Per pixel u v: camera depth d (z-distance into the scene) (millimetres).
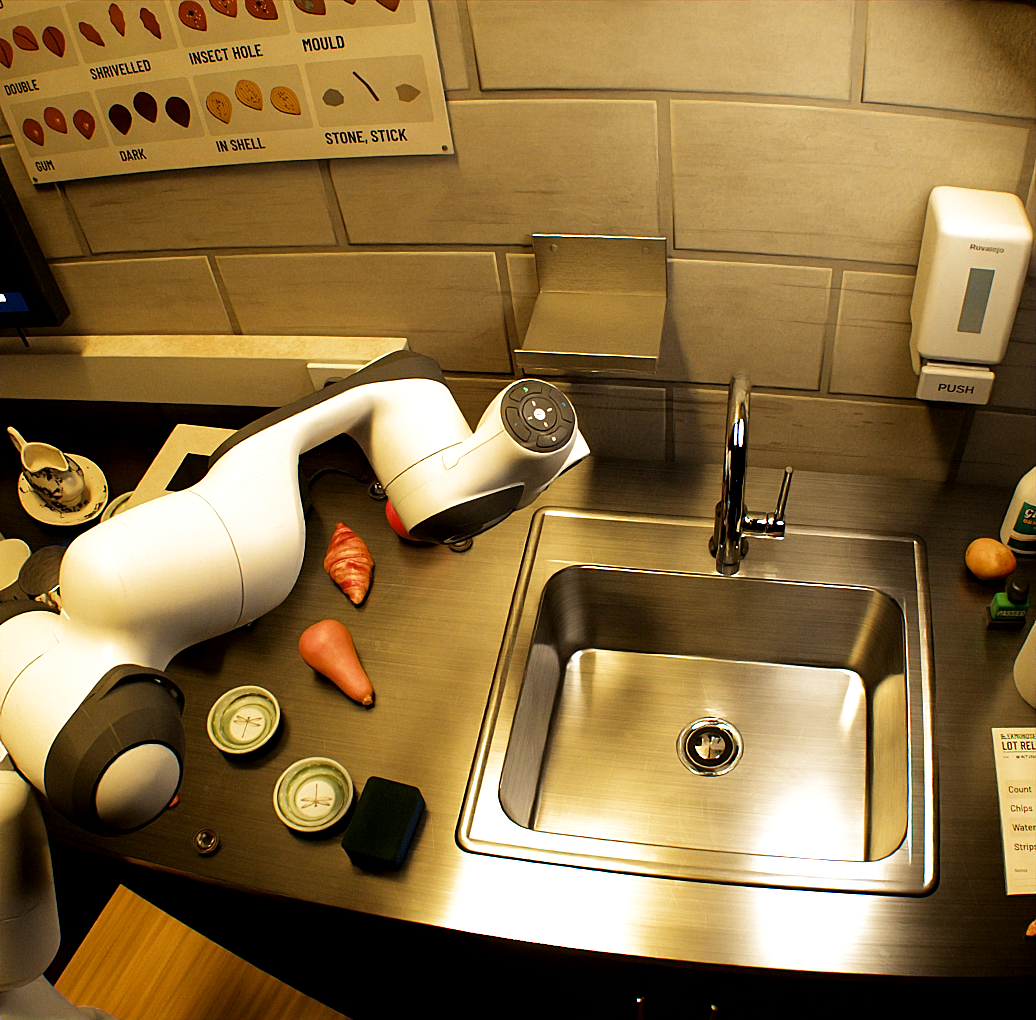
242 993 1010
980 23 831
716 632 1328
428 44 971
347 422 837
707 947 936
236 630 1272
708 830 1195
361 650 1232
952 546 1237
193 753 1151
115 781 564
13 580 1369
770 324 1182
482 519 862
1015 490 1171
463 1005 1521
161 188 1186
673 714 1314
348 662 1171
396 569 1314
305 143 1094
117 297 1351
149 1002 1004
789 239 1083
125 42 1013
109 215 1233
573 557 1293
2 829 568
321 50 995
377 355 1288
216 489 688
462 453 844
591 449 1413
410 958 1303
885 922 925
